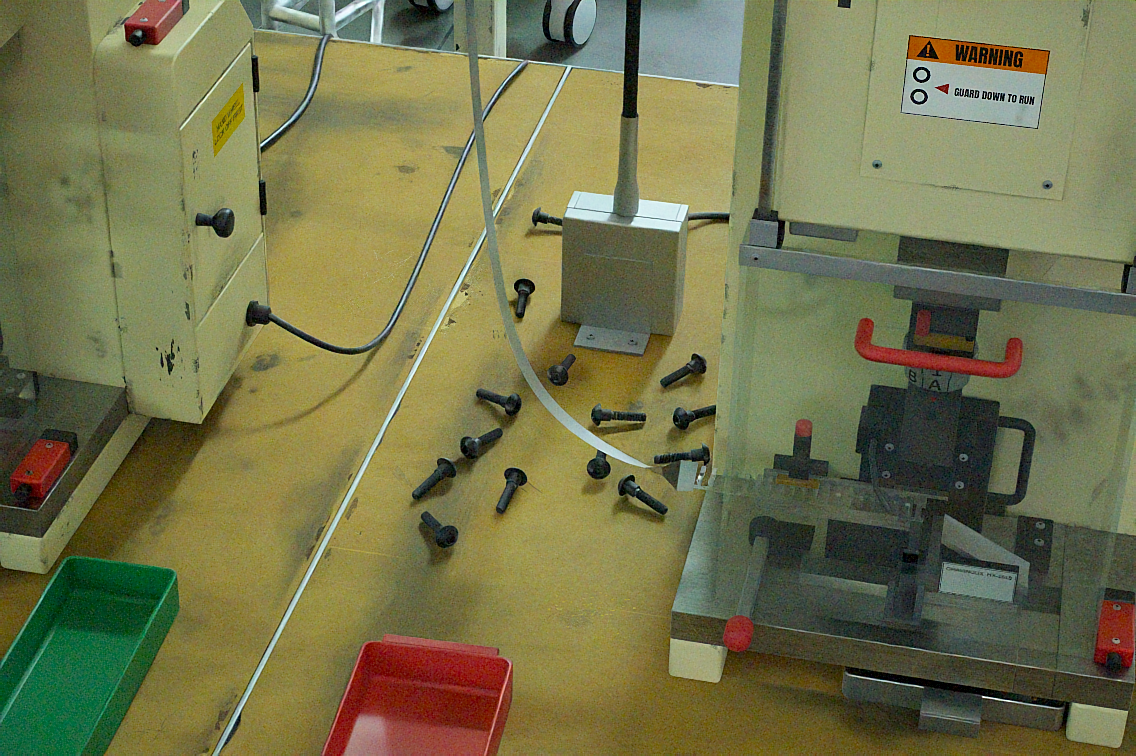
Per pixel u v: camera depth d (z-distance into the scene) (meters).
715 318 1.975
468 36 1.508
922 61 1.304
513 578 1.665
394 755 1.500
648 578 1.669
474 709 1.540
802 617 1.541
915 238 1.456
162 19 1.612
